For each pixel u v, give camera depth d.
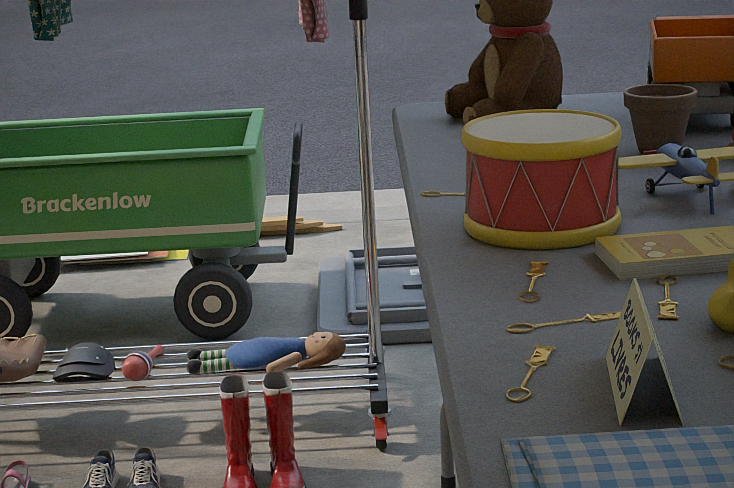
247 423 2.868
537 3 2.445
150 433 3.153
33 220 3.582
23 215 3.578
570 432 1.321
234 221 3.594
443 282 1.743
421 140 2.459
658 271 1.719
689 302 1.634
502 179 1.841
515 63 2.441
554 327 1.579
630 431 1.301
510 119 1.960
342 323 3.623
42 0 2.809
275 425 2.867
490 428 1.338
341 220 4.665
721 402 1.368
